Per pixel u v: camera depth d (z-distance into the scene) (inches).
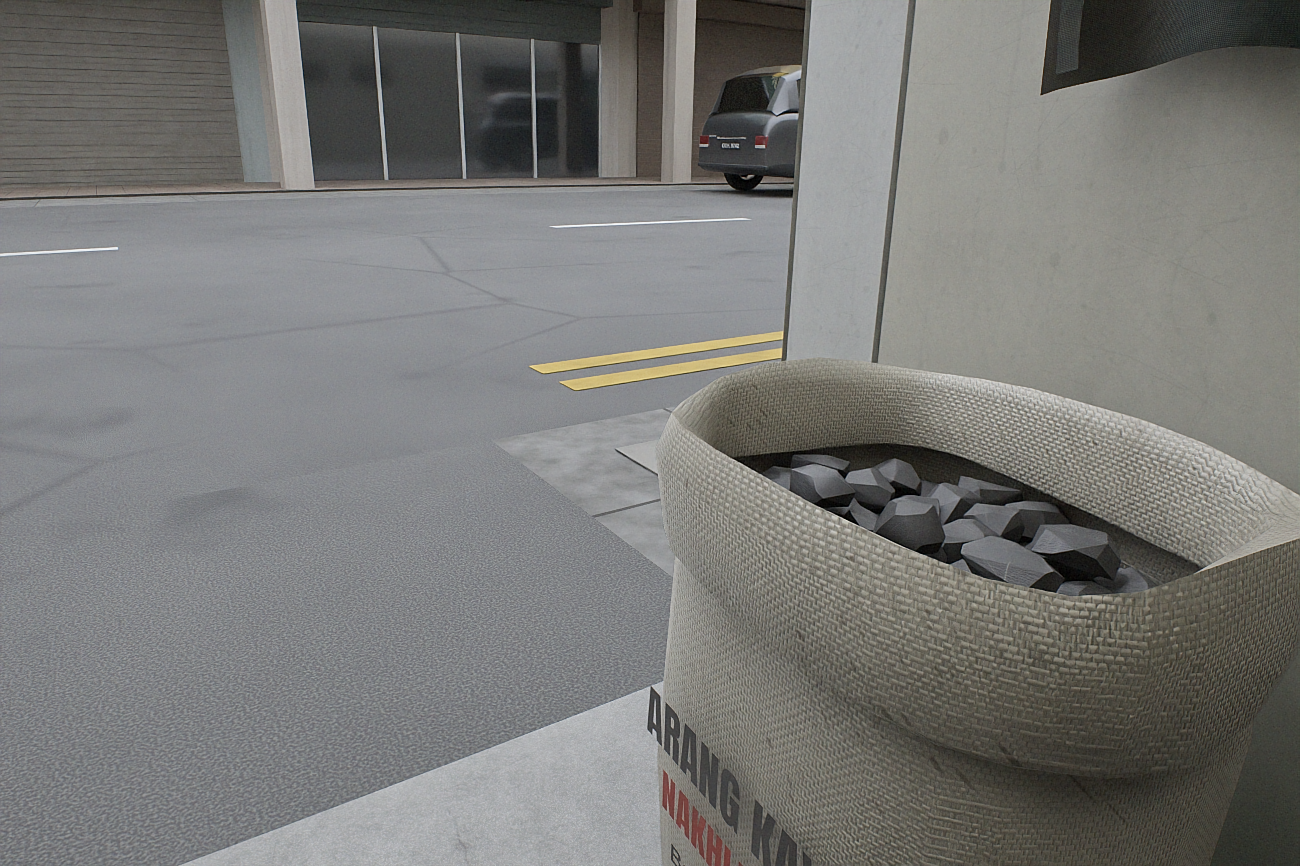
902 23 30.37
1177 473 19.70
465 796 33.77
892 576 14.50
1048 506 22.71
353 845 31.23
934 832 15.41
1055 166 26.44
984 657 13.55
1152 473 20.27
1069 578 19.72
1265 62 21.11
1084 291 26.36
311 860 30.50
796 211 37.19
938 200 30.43
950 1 28.55
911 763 15.41
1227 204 22.47
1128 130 24.34
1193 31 21.09
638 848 31.42
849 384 26.18
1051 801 14.81
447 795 33.80
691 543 19.37
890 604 14.41
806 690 17.22
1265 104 21.28
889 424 26.58
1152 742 13.58
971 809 15.02
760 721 18.91
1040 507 22.50
